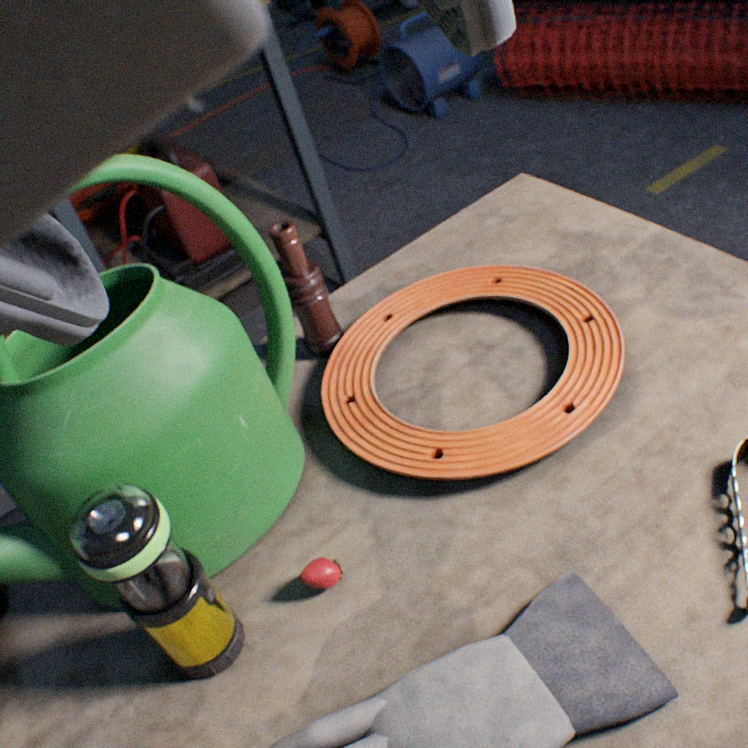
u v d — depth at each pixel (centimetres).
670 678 45.4
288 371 64.9
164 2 5.2
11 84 5.0
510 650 47.5
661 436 59.1
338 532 60.6
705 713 43.2
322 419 70.2
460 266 81.4
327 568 55.7
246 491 59.1
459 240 84.8
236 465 57.7
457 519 58.7
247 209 226.5
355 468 65.0
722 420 58.6
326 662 52.6
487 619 52.0
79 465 50.5
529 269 74.8
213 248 206.4
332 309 74.9
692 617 47.9
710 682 44.5
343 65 346.7
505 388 67.2
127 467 51.7
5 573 54.3
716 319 66.5
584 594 49.6
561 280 72.6
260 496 60.4
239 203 230.7
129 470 51.9
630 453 58.8
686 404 60.7
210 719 51.3
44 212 6.5
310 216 213.7
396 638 52.7
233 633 53.8
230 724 50.7
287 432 63.7
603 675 44.8
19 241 14.0
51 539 55.0
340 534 60.4
